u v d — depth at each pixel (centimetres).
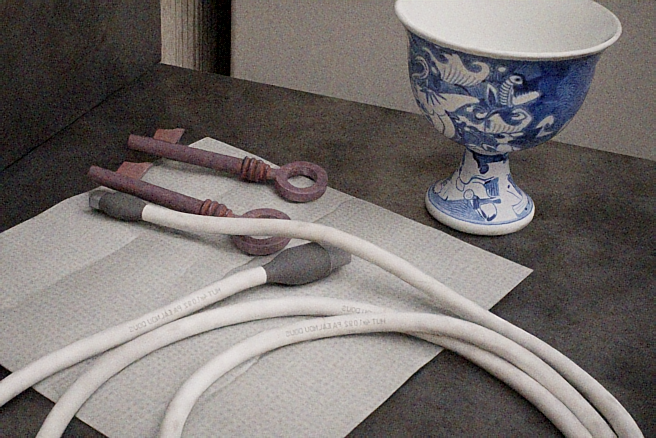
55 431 28.8
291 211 40.9
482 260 38.4
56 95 45.3
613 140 54.2
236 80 52.3
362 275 37.1
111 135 46.3
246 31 59.5
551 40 40.7
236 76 61.1
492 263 38.2
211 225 37.8
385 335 34.1
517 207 40.5
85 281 36.0
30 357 32.2
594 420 30.0
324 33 57.7
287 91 51.3
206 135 46.7
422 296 36.2
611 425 30.0
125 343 32.2
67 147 45.1
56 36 44.3
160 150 42.7
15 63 42.0
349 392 31.5
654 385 32.6
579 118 54.4
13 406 30.5
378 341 33.7
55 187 41.9
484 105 36.2
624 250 39.5
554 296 36.6
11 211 40.2
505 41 41.6
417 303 35.8
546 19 40.7
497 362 32.3
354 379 32.0
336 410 30.8
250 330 34.0
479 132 37.1
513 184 40.8
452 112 37.0
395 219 40.6
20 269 36.5
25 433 29.5
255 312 34.0
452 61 35.8
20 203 40.7
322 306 34.3
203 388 30.7
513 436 30.2
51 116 45.3
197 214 39.2
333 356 32.9
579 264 38.5
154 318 33.3
